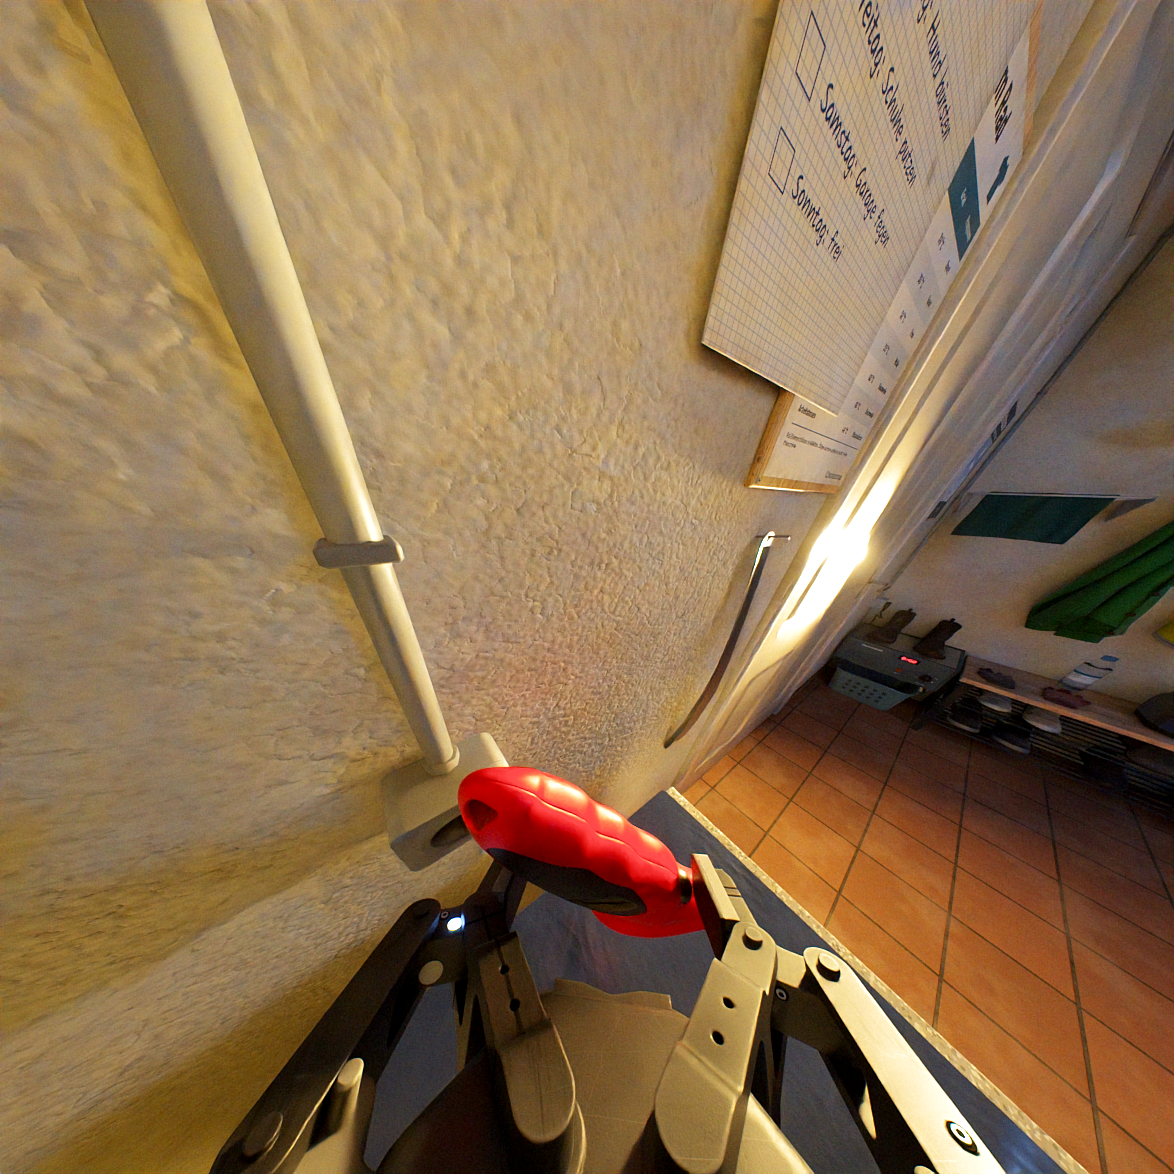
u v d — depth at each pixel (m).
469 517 0.129
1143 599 1.011
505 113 0.080
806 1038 0.078
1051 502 1.039
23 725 0.086
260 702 0.119
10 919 0.108
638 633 0.269
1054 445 1.131
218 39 0.056
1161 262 0.911
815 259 0.155
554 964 0.223
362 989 0.074
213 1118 0.276
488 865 0.347
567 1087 0.055
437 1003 0.204
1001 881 0.878
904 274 0.207
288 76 0.061
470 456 0.117
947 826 1.020
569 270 0.105
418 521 0.118
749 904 0.262
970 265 0.248
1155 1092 0.568
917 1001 0.659
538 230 0.095
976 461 0.973
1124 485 1.052
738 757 1.249
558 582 0.179
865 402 0.278
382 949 0.085
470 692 0.184
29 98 0.050
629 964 0.225
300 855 0.172
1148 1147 0.519
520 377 0.113
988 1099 0.180
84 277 0.060
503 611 0.166
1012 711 1.285
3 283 0.056
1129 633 1.126
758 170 0.116
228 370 0.075
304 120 0.065
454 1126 0.054
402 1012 0.082
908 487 0.621
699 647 0.380
